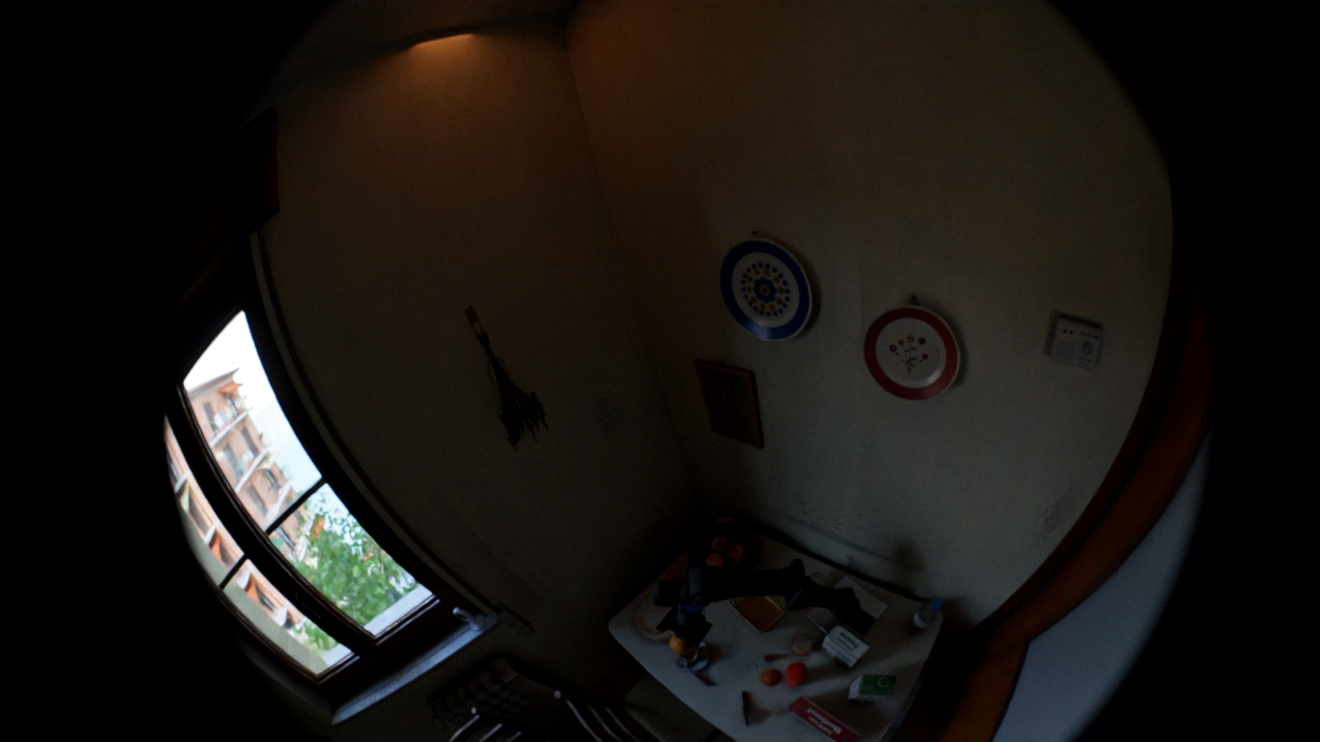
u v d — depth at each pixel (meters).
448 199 0.583
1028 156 0.212
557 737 0.728
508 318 0.783
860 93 0.345
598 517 1.120
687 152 0.635
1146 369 0.144
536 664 0.973
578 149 0.790
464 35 0.394
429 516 0.675
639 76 0.574
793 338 0.720
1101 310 0.210
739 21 0.364
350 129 0.307
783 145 0.494
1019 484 0.433
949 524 0.610
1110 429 0.233
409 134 0.440
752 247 0.648
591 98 0.703
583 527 1.078
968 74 0.202
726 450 1.141
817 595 0.670
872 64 0.297
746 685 0.698
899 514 0.721
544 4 0.440
